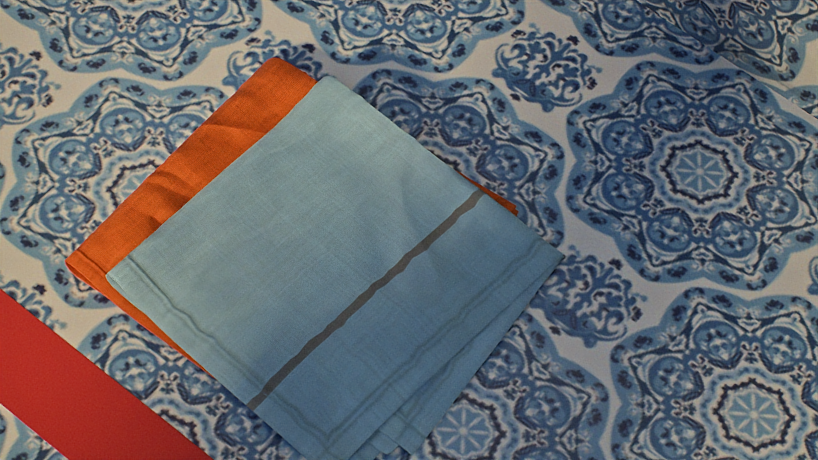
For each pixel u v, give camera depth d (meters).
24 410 0.774
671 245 0.843
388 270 0.813
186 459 0.769
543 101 0.878
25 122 0.846
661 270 0.836
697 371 0.811
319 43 0.883
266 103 0.855
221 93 0.864
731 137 0.877
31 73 0.860
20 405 0.775
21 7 0.879
